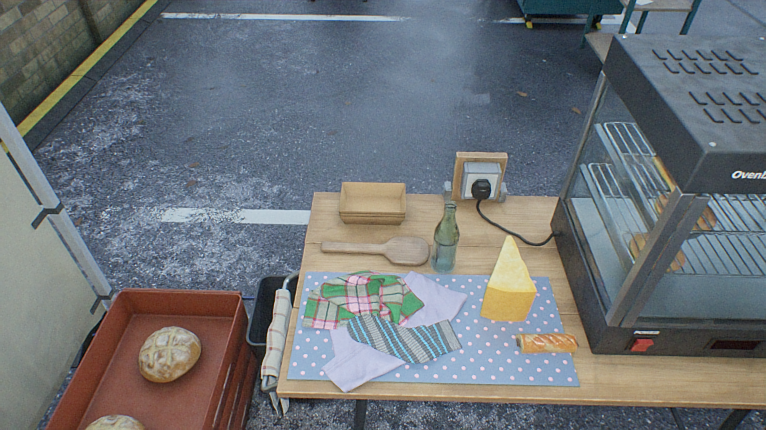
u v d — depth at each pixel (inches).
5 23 112.62
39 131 112.92
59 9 130.82
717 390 37.54
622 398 37.03
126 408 55.40
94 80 132.01
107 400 56.08
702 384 37.90
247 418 64.92
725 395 37.25
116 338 60.90
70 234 61.60
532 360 39.21
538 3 151.34
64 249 62.53
